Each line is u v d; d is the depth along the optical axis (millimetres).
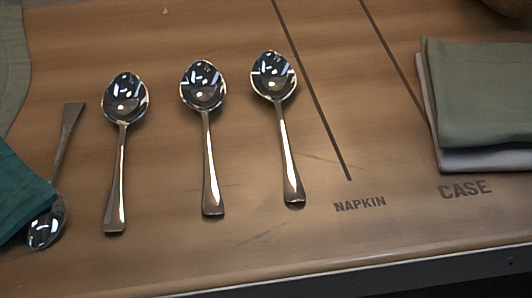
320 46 762
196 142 678
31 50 758
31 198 609
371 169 657
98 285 583
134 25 783
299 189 639
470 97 688
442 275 608
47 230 605
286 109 705
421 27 780
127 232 615
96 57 752
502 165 651
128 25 783
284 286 589
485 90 693
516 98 685
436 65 709
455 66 716
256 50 758
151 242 608
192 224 620
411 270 601
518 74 705
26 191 617
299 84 726
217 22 786
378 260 599
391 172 655
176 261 597
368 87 723
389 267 596
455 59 723
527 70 709
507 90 693
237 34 774
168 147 674
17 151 672
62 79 731
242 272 590
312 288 594
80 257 599
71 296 577
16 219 601
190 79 716
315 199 636
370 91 720
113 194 634
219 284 585
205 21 787
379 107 706
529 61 718
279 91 716
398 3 806
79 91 721
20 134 685
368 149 672
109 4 806
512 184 646
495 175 653
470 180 649
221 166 660
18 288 581
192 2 808
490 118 671
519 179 650
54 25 784
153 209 630
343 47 761
